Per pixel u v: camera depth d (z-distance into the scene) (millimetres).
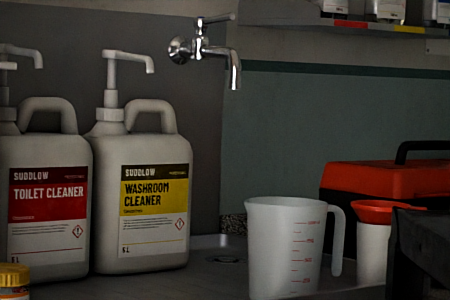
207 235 2090
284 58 2242
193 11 2079
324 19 1987
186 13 2068
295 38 2258
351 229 2043
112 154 1749
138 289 1676
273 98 2231
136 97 2004
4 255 1631
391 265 1523
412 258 1417
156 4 2021
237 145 2178
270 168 2241
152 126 2033
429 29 2181
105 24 1947
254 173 2213
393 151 2485
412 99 2514
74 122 1749
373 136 2437
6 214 1627
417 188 1989
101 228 1760
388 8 2159
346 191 2049
